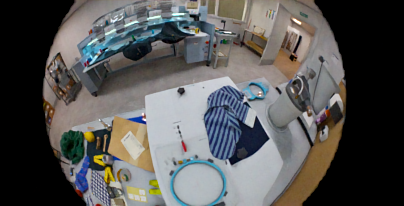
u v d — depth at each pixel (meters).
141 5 0.988
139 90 1.733
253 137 0.309
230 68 2.277
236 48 3.243
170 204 0.161
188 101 0.415
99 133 0.355
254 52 3.233
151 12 1.158
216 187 0.202
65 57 0.989
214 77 2.016
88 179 0.147
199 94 0.442
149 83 1.861
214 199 0.174
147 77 1.985
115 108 1.433
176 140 0.308
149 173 0.290
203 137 0.312
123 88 1.764
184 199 0.175
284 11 1.090
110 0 1.015
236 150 0.283
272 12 1.735
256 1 2.018
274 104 0.442
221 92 0.409
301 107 0.260
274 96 0.579
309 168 0.139
